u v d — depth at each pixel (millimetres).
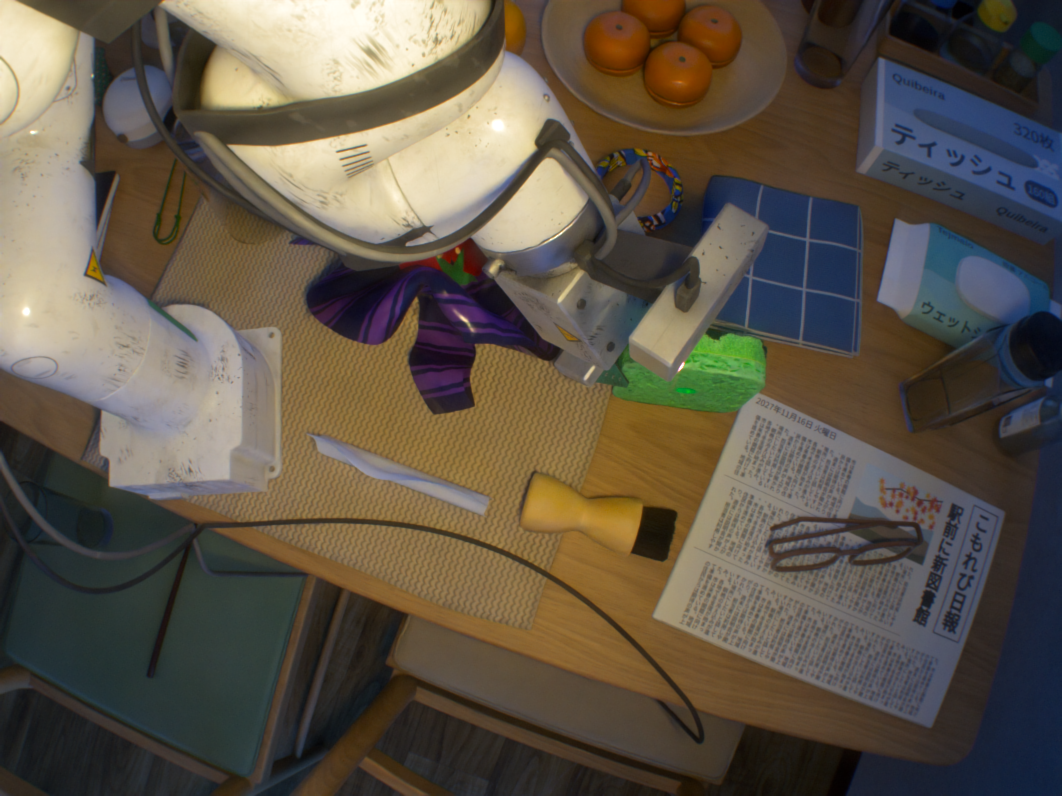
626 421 553
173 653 752
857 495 526
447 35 222
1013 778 651
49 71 168
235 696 743
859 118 625
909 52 624
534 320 441
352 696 1148
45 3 146
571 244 356
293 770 918
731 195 592
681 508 534
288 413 559
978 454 537
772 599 508
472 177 314
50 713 1131
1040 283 532
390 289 509
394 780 582
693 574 515
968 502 521
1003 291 520
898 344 564
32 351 302
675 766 720
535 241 349
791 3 666
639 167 420
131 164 631
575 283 379
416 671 756
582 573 523
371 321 504
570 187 336
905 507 522
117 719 775
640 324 321
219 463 471
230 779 731
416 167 315
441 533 526
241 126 229
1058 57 1012
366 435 553
